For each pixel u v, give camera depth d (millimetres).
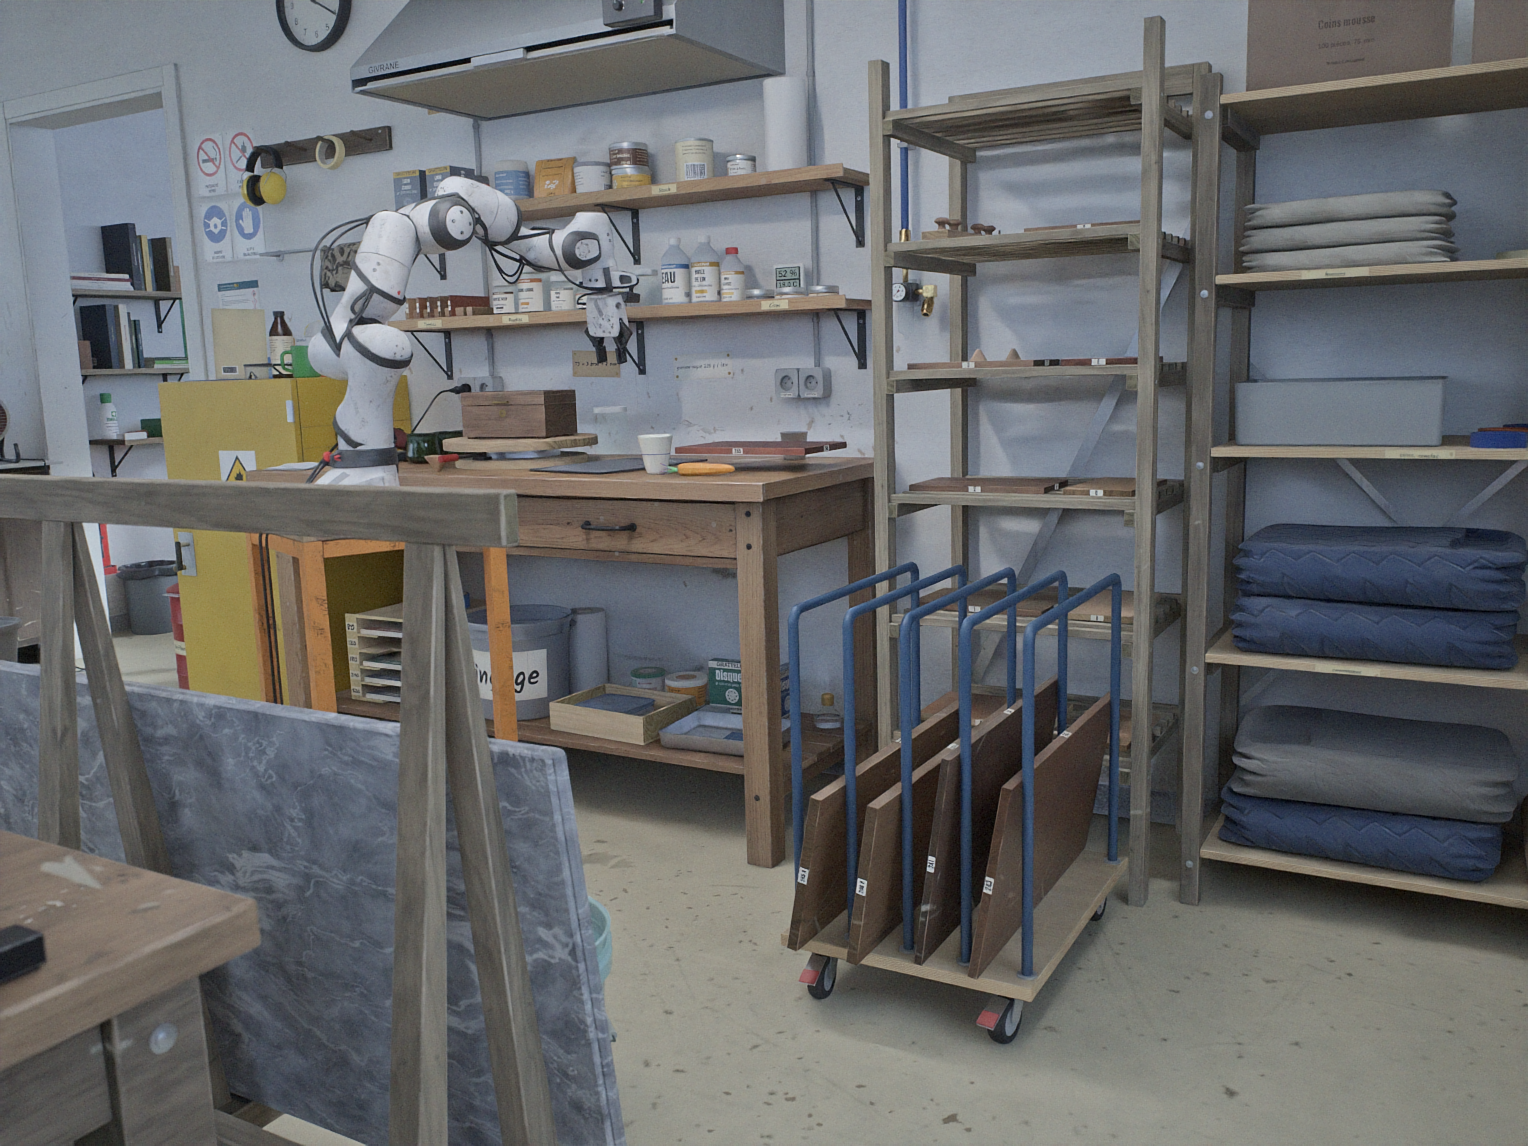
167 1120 854
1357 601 2418
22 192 4845
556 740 3145
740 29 2997
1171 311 2823
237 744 1429
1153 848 2855
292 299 4193
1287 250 2394
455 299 3642
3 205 4902
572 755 3669
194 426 3817
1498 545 2401
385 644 3604
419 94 3314
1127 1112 1865
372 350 2475
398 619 3451
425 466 3350
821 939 2177
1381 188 2583
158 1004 844
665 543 2813
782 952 2405
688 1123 1871
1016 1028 2070
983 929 1998
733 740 2950
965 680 1992
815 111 3170
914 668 2609
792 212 3245
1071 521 3010
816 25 3133
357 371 2505
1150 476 2410
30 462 4838
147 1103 840
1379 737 2526
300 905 1462
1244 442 2424
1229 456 2388
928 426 3152
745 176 3076
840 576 3340
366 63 3227
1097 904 2312
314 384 3652
